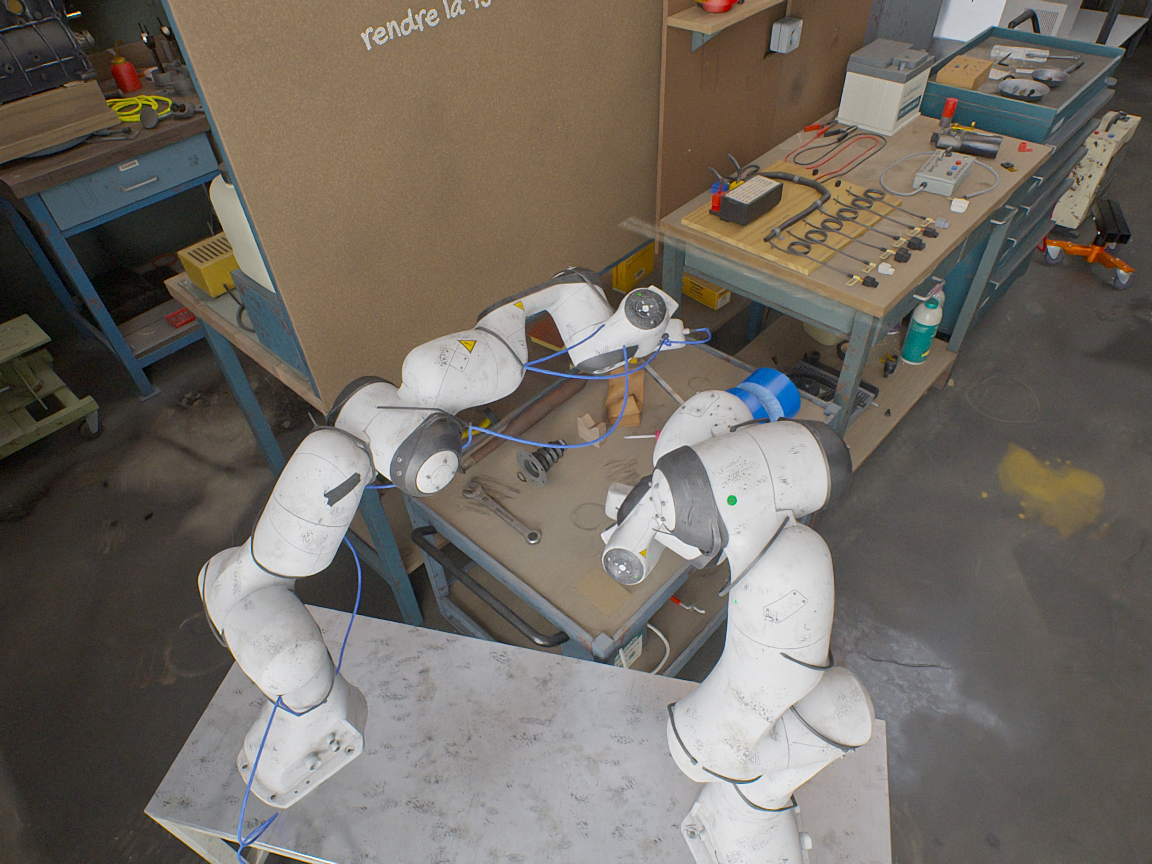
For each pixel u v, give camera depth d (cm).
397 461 98.0
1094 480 237.2
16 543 240.8
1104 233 296.7
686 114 178.4
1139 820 167.6
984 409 262.1
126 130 243.9
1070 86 228.4
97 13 276.5
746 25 179.4
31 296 303.9
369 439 100.9
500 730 127.5
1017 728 183.4
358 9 112.8
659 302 120.1
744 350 264.7
